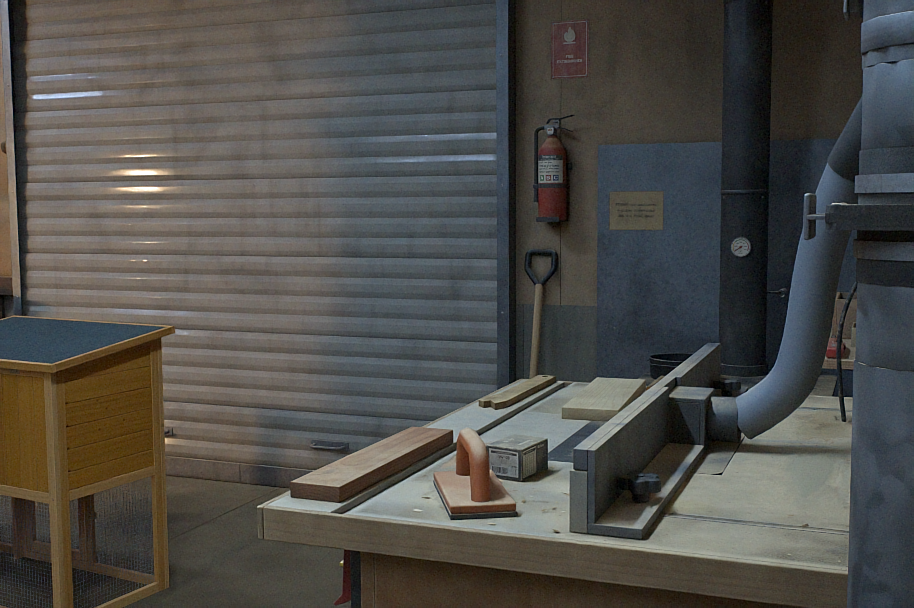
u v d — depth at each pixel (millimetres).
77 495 3135
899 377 703
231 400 4773
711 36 3942
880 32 699
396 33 4377
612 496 1156
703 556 1023
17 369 3071
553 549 1077
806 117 3845
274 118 4608
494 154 4256
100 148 4960
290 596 3392
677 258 4030
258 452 4732
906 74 685
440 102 4314
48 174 5081
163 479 3439
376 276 4470
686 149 3982
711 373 1800
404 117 4383
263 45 4606
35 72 5073
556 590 1163
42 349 3207
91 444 3178
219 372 4786
